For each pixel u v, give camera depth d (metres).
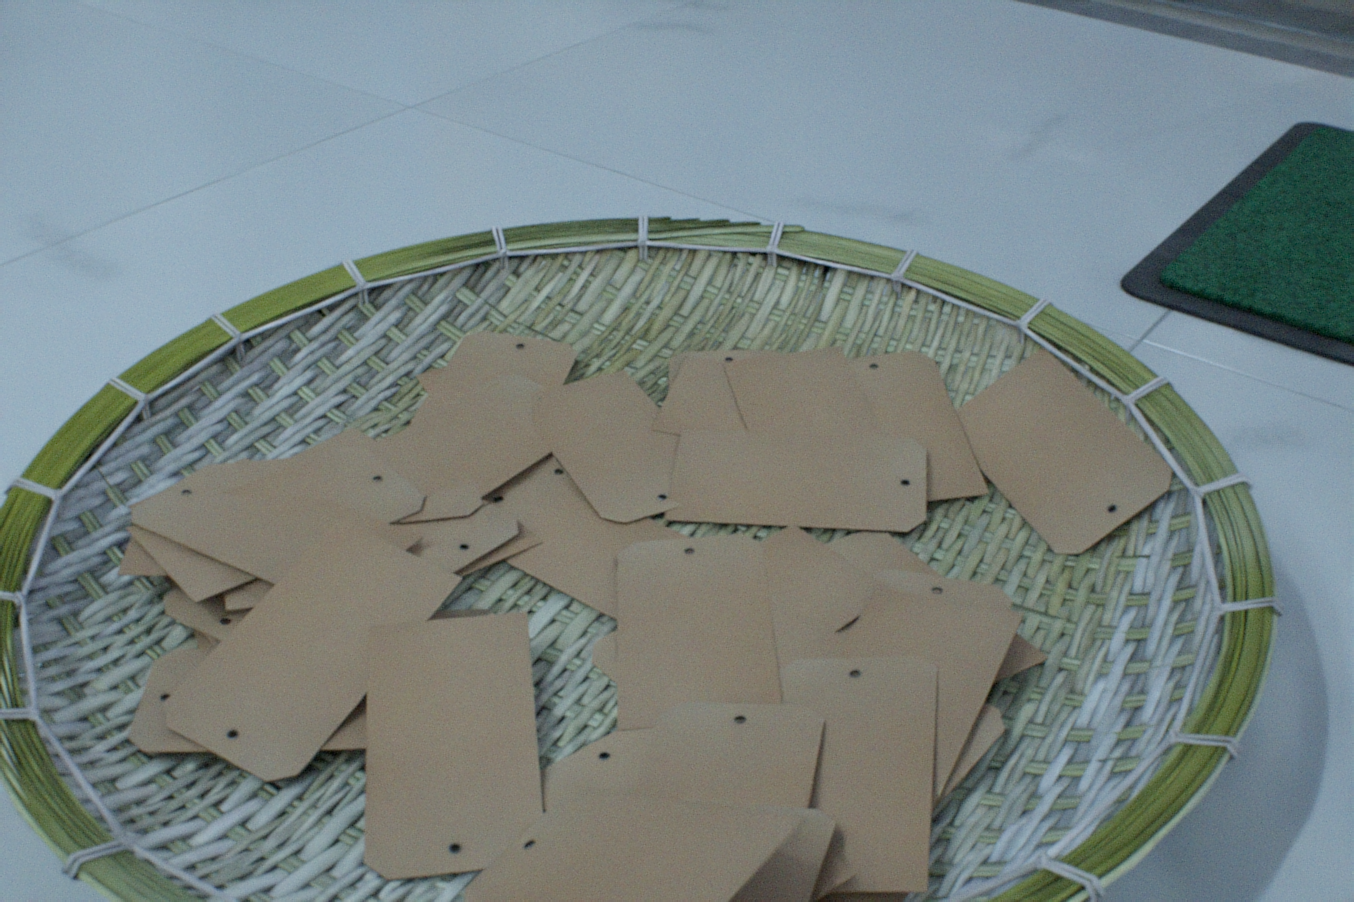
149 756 0.582
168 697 0.615
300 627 0.620
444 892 0.533
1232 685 0.548
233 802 0.569
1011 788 0.566
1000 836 0.543
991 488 0.732
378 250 0.979
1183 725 0.557
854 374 0.799
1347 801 0.591
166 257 0.962
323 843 0.553
